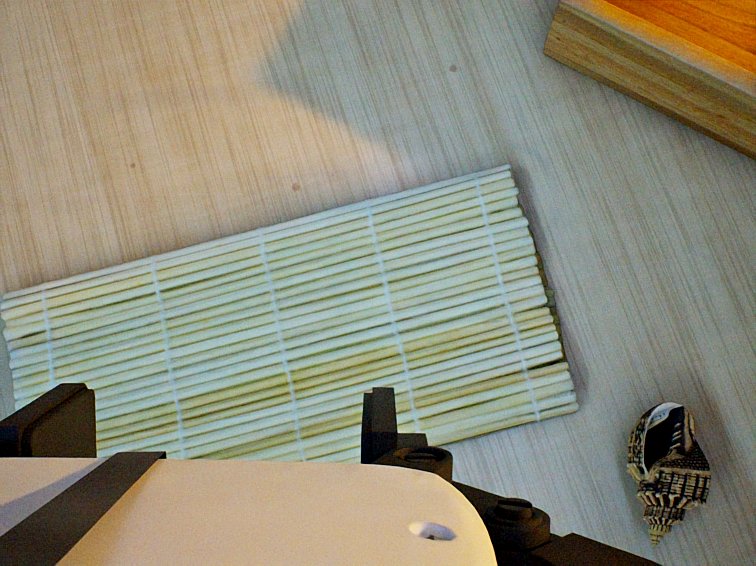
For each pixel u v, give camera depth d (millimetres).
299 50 432
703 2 423
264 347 388
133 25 437
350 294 393
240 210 412
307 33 434
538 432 384
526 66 428
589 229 407
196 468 125
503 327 390
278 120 423
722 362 391
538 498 378
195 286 395
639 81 402
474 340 388
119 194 415
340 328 390
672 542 372
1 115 426
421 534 106
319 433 376
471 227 399
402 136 420
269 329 390
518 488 379
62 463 128
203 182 416
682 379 389
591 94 424
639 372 390
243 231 410
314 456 375
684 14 421
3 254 409
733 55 415
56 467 124
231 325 389
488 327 390
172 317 391
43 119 426
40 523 82
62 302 392
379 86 427
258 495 110
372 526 102
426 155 417
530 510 142
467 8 436
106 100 427
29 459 132
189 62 432
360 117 423
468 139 419
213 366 386
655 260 403
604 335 394
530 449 383
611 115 421
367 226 400
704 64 370
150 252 408
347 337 388
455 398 378
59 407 183
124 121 424
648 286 400
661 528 354
